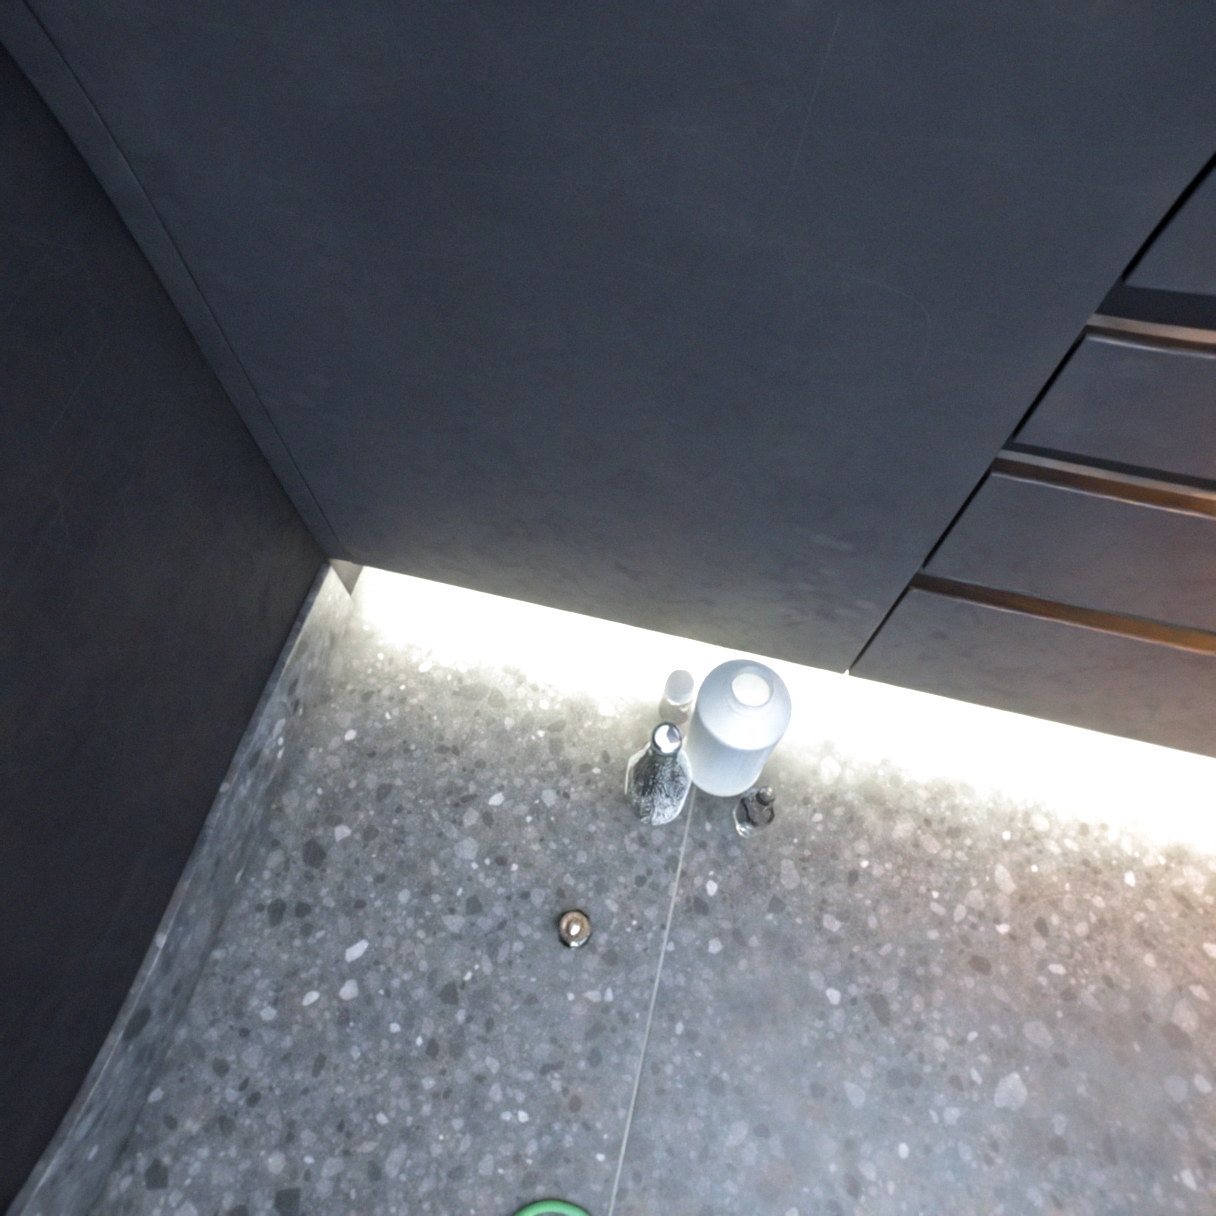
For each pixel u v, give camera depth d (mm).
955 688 808
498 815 887
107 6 406
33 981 606
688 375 521
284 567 832
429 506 750
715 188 404
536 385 566
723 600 768
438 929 837
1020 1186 743
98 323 528
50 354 497
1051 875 856
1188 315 437
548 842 874
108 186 504
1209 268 380
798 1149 752
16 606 512
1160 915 839
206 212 501
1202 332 443
